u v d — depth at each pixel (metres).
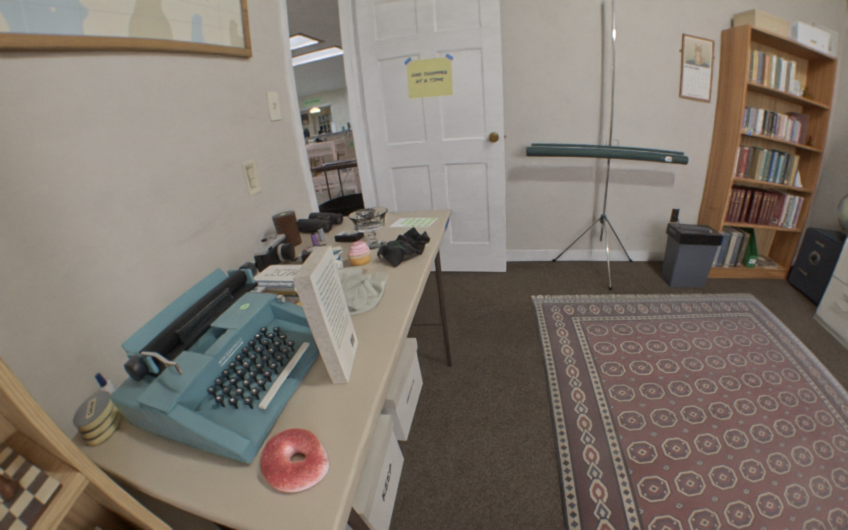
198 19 0.544
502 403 1.377
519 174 2.223
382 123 1.910
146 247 0.561
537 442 1.196
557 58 1.776
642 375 1.442
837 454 0.871
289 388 0.455
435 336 1.801
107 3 0.290
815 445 0.941
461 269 2.431
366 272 0.824
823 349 1.423
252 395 0.425
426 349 1.709
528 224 2.422
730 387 1.305
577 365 1.538
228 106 0.769
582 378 1.462
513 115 2.003
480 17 1.507
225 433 0.345
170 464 0.335
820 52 1.205
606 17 1.590
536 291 2.162
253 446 0.360
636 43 1.661
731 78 1.562
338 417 0.430
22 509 0.142
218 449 0.338
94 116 0.365
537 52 1.764
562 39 1.703
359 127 1.966
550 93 1.906
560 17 1.623
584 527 0.888
